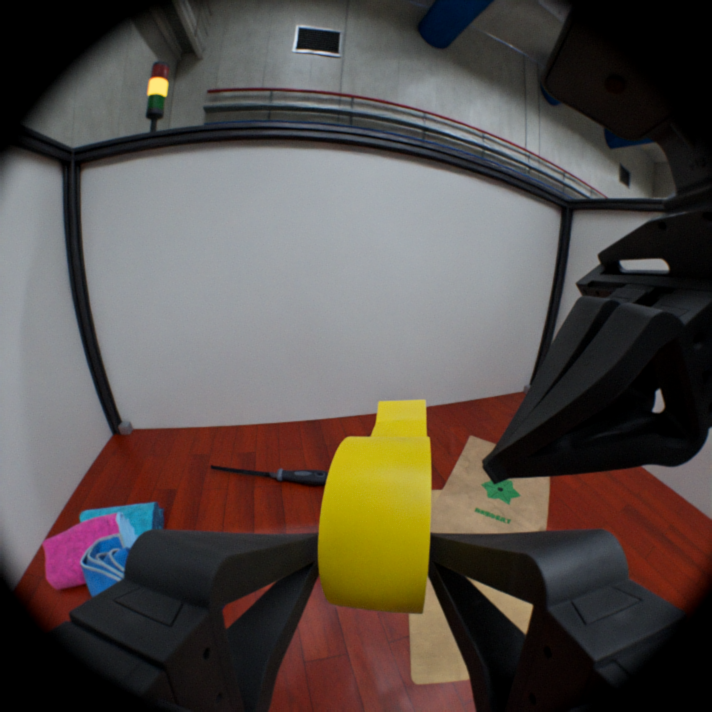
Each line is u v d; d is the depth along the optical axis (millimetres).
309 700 169
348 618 275
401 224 597
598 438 68
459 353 782
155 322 523
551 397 75
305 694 175
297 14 3557
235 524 403
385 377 743
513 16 3581
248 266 544
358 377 721
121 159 359
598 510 410
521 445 81
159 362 558
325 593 75
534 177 6875
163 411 603
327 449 623
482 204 624
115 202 393
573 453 72
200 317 553
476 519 436
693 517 315
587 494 457
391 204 572
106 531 270
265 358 633
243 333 596
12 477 218
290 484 511
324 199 531
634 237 76
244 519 416
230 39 3510
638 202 440
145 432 589
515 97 5601
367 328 675
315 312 625
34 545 221
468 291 713
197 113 4200
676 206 50
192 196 449
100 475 421
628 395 78
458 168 570
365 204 558
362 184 538
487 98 5516
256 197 491
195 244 491
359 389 735
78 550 226
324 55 4273
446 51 4686
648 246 70
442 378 799
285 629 51
